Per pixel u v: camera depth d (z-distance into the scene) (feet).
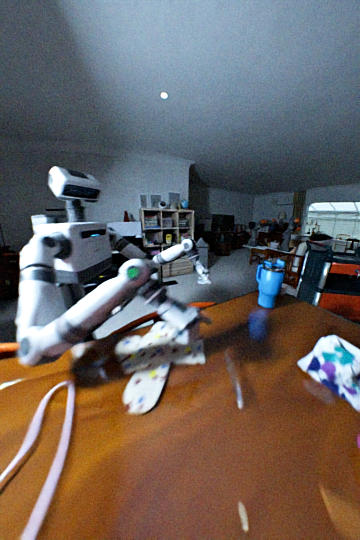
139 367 1.099
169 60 2.726
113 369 1.120
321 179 10.946
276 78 3.035
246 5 1.941
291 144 6.436
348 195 11.442
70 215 1.859
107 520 0.450
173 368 1.172
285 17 2.046
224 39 2.288
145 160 8.394
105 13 2.021
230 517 0.453
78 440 0.618
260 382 1.033
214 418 0.802
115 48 2.400
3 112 3.684
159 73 3.088
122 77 3.102
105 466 0.543
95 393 0.904
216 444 0.659
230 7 1.951
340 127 4.445
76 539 0.437
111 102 4.012
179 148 7.716
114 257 7.270
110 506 0.466
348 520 0.458
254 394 0.944
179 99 4.127
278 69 2.785
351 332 1.449
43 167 6.042
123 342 1.389
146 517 0.450
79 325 0.864
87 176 1.889
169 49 2.473
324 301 4.473
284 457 0.580
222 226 18.917
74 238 1.654
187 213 10.204
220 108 4.518
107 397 0.891
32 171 5.835
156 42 2.337
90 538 0.435
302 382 0.989
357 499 0.506
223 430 0.731
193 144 7.256
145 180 8.730
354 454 0.587
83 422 0.706
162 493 0.487
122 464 0.555
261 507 0.470
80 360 1.158
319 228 23.984
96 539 0.434
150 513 0.455
